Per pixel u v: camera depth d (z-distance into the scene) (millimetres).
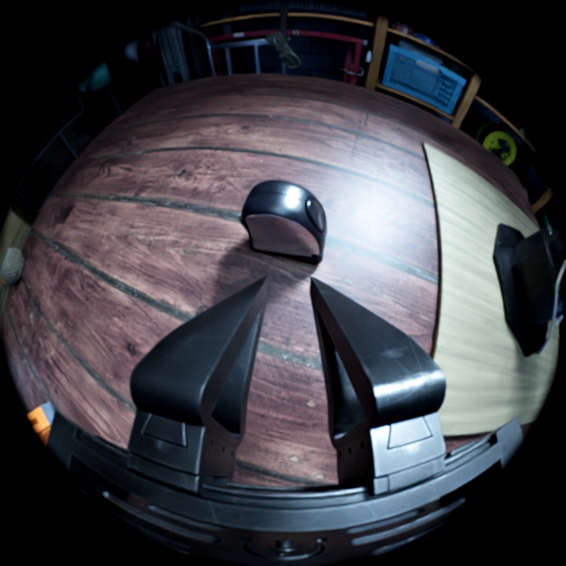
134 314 179
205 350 51
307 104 300
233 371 78
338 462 56
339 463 55
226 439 52
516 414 112
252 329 89
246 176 230
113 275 193
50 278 196
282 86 340
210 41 430
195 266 194
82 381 152
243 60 873
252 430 147
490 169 272
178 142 267
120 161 269
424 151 255
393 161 244
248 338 87
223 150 250
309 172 231
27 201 350
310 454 139
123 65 370
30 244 228
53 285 191
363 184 225
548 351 130
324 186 223
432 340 167
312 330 174
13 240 214
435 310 176
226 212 213
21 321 170
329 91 331
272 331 174
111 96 465
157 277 191
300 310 179
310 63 839
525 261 142
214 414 70
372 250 197
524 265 144
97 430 133
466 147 291
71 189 265
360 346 52
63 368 154
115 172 258
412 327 172
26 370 141
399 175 234
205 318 65
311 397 156
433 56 308
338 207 213
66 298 185
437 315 171
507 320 155
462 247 189
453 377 145
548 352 130
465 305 167
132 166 257
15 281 181
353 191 221
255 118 280
